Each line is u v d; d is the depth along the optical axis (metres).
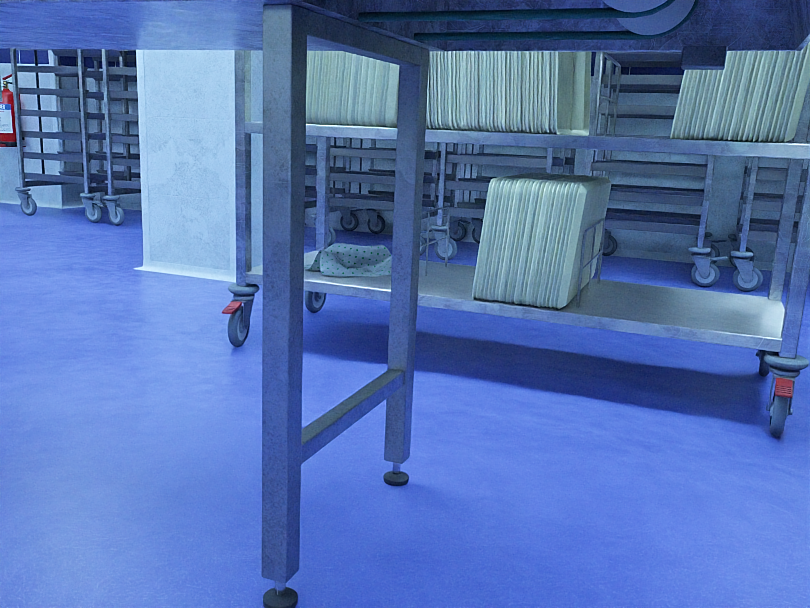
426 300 2.085
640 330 1.886
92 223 4.859
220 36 1.255
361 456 1.575
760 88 1.693
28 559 1.164
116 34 1.300
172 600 1.078
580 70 2.238
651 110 3.551
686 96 1.752
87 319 2.551
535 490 1.458
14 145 5.490
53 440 1.591
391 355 1.403
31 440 1.587
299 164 0.944
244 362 2.163
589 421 1.825
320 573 1.157
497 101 1.916
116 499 1.356
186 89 3.201
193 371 2.066
